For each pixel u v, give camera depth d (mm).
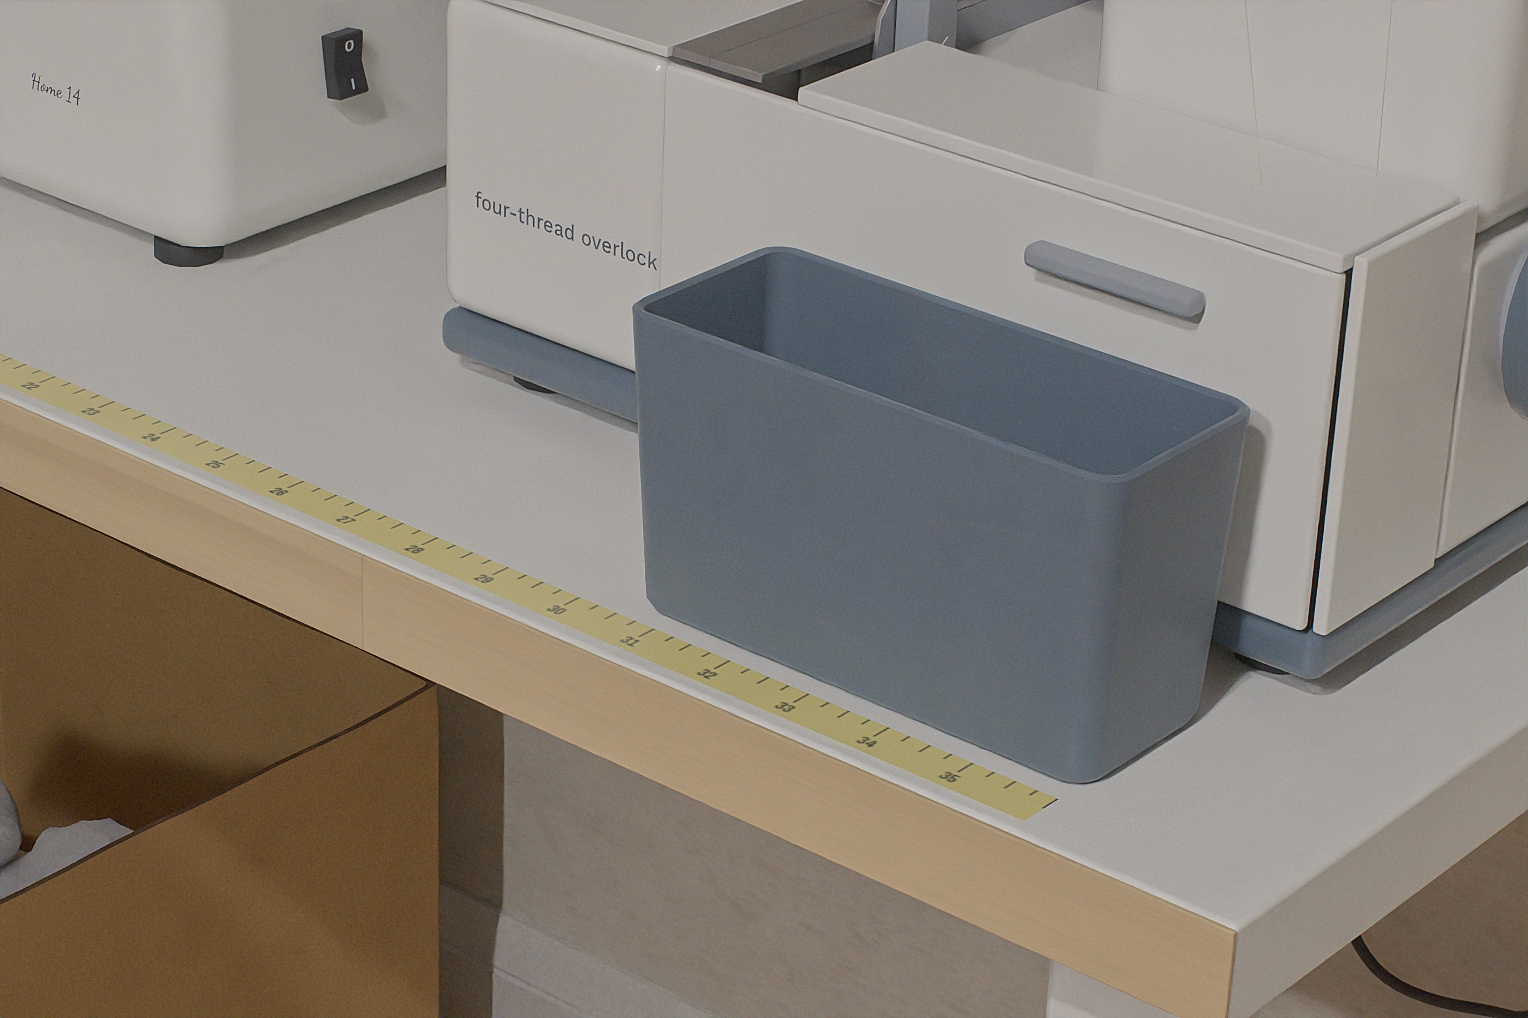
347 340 1146
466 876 2072
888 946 1881
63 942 1741
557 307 1082
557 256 1075
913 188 982
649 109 1036
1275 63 968
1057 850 895
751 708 950
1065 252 951
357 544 1024
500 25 1062
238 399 1105
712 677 964
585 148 1055
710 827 1936
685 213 1036
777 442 940
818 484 936
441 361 1135
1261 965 883
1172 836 902
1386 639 997
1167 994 885
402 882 1924
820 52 1025
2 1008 1723
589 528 1038
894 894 1867
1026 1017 1836
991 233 970
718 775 958
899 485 919
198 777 2048
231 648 1994
